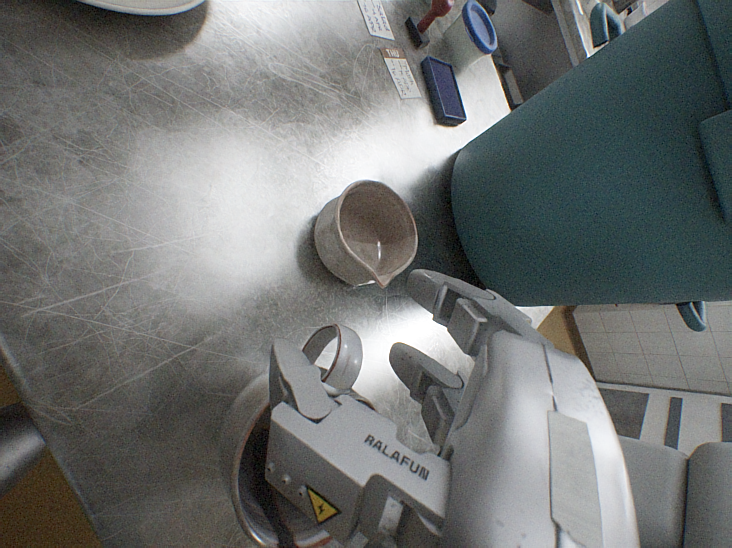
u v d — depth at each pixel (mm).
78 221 190
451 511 65
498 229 362
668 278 279
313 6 343
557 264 333
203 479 206
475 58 569
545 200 310
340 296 297
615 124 257
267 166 275
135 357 195
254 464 205
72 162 193
